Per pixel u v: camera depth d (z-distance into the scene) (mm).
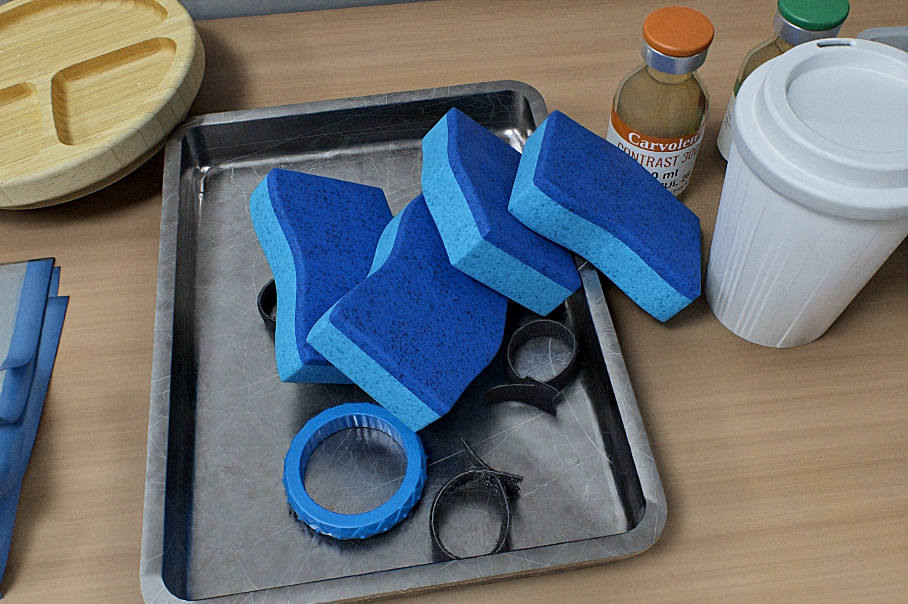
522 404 415
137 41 502
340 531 368
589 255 416
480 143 436
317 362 370
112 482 399
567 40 575
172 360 396
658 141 439
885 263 465
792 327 416
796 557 374
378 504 387
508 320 443
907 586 367
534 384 401
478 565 339
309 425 395
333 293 390
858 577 369
